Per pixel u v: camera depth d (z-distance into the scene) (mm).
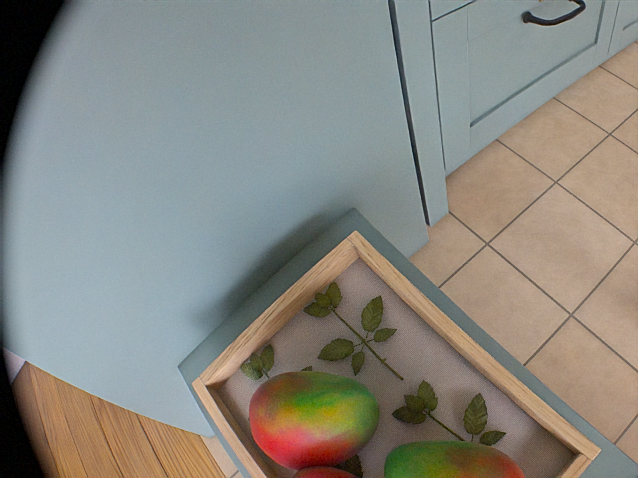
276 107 391
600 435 455
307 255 559
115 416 632
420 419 403
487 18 567
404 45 493
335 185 539
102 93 224
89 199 264
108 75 220
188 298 439
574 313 768
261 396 325
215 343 497
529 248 829
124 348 382
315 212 540
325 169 506
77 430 598
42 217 222
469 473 306
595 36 847
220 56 302
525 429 410
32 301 239
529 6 613
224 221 425
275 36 334
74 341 308
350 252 478
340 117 470
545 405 396
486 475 306
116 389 394
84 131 227
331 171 517
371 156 557
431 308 441
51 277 254
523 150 943
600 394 699
